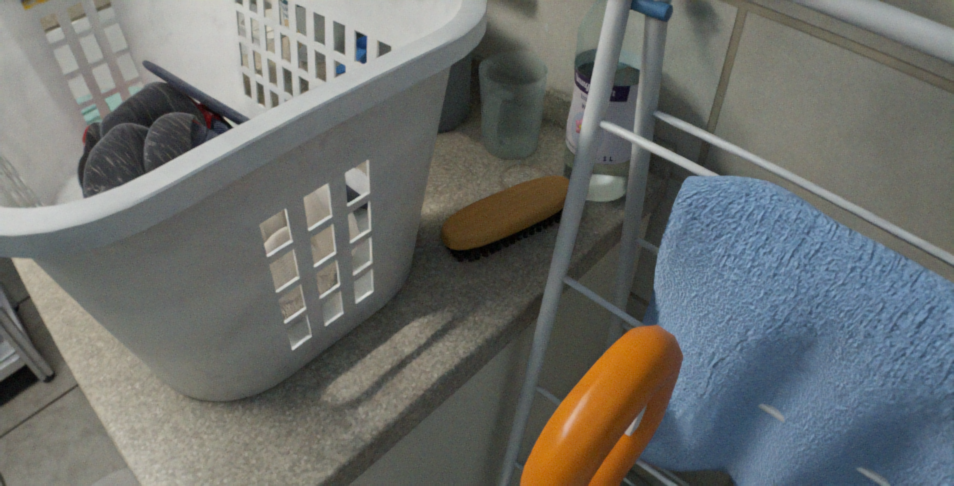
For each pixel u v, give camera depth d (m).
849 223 0.576
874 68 0.483
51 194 0.673
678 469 0.501
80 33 0.665
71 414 1.448
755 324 0.373
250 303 0.408
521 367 0.661
